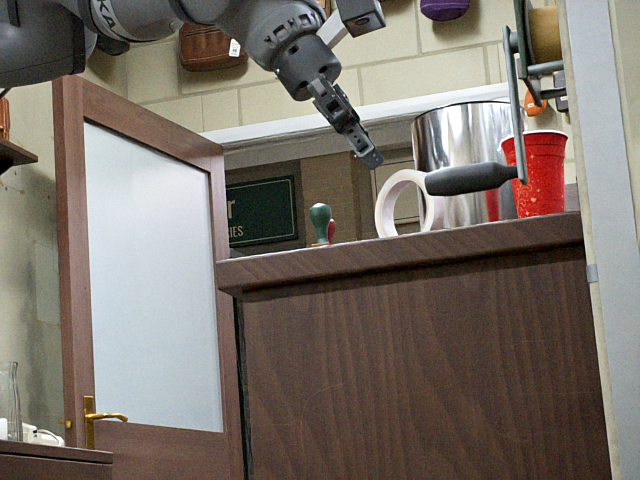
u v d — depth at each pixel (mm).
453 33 5056
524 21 1418
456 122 1841
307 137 5189
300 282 1696
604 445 1563
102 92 4497
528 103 4849
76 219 4244
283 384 1681
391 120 5086
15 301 4332
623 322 1084
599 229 1103
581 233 1593
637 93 1116
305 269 1678
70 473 3640
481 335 1624
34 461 3468
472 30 5038
